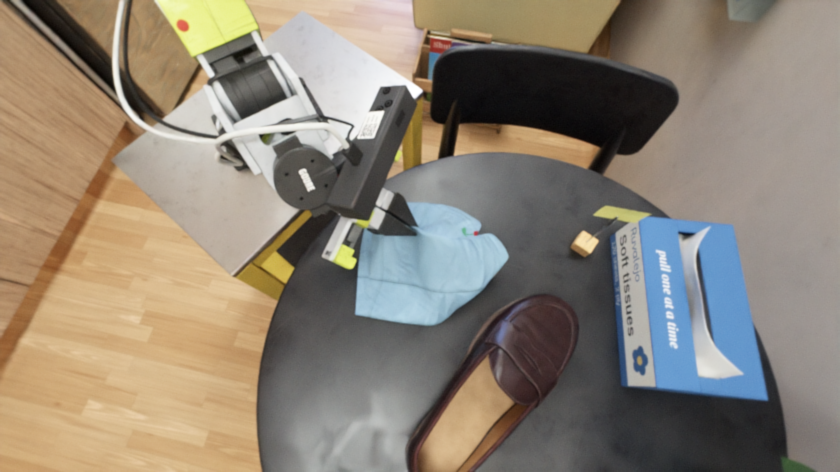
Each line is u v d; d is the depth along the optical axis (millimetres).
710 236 484
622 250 527
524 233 572
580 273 549
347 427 483
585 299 536
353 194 295
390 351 514
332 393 497
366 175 299
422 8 1430
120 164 648
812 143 550
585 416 484
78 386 1199
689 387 422
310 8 1766
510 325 463
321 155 335
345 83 704
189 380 1201
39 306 1281
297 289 546
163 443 1140
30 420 1166
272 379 504
